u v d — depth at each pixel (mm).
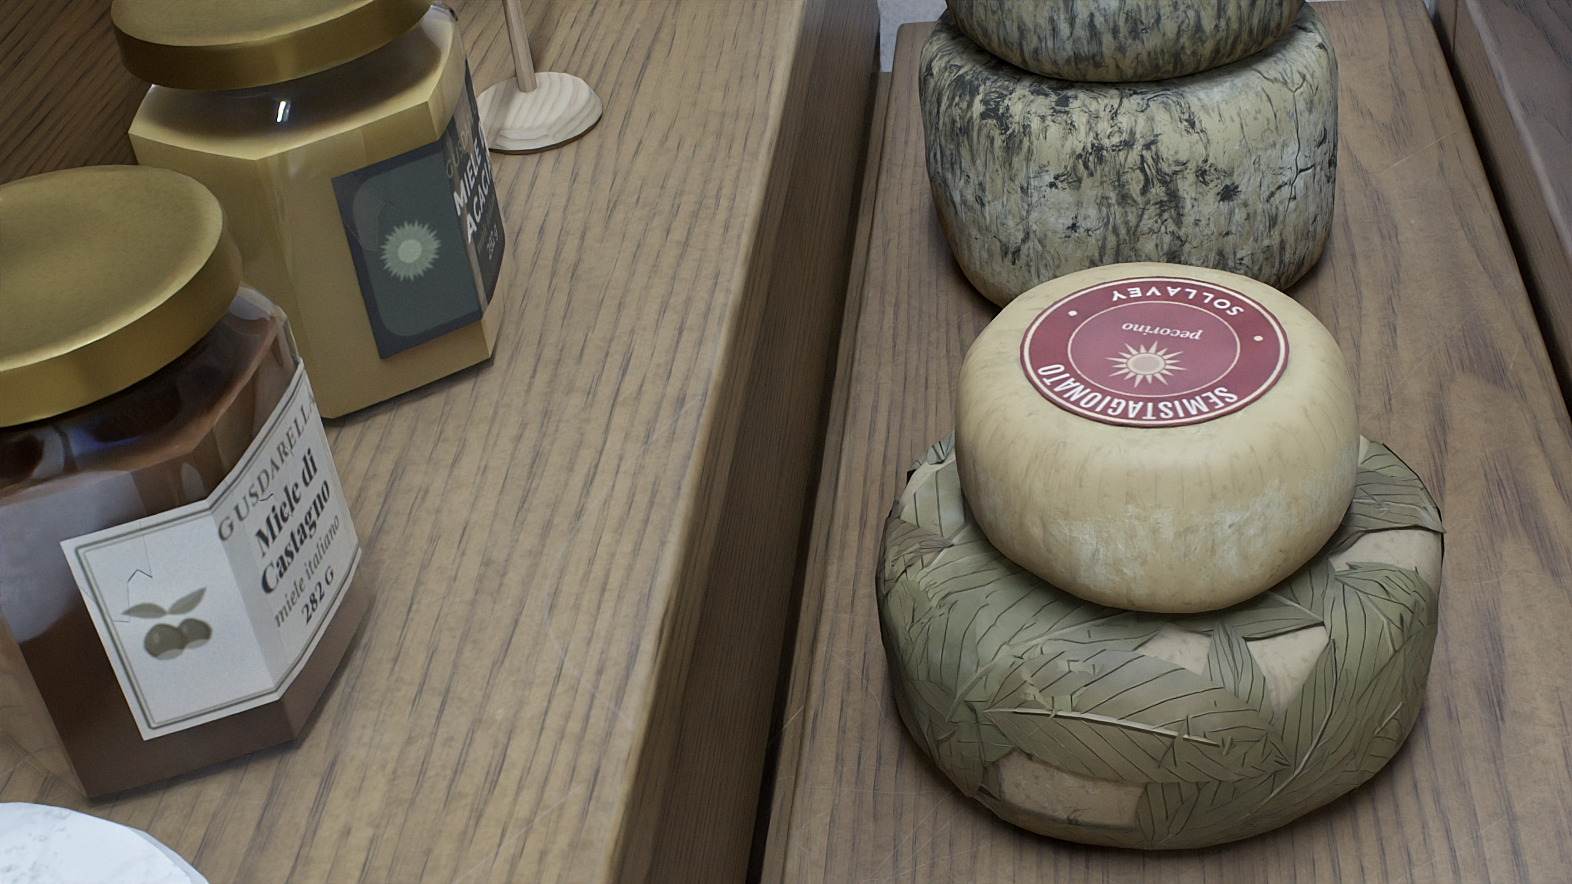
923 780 553
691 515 433
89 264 346
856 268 818
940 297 746
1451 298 709
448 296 464
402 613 414
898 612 525
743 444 544
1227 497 466
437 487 447
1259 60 673
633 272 511
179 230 352
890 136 849
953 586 513
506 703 389
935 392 698
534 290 509
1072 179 668
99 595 348
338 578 393
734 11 630
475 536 432
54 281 343
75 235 356
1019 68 686
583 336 490
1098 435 473
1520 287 711
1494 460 635
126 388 361
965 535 528
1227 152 662
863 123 917
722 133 566
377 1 425
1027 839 532
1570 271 655
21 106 511
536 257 522
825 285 721
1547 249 687
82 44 544
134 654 357
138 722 365
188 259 342
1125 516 470
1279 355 489
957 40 709
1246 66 671
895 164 830
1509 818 518
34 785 384
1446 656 568
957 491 543
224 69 418
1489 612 580
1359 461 536
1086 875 520
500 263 490
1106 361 495
